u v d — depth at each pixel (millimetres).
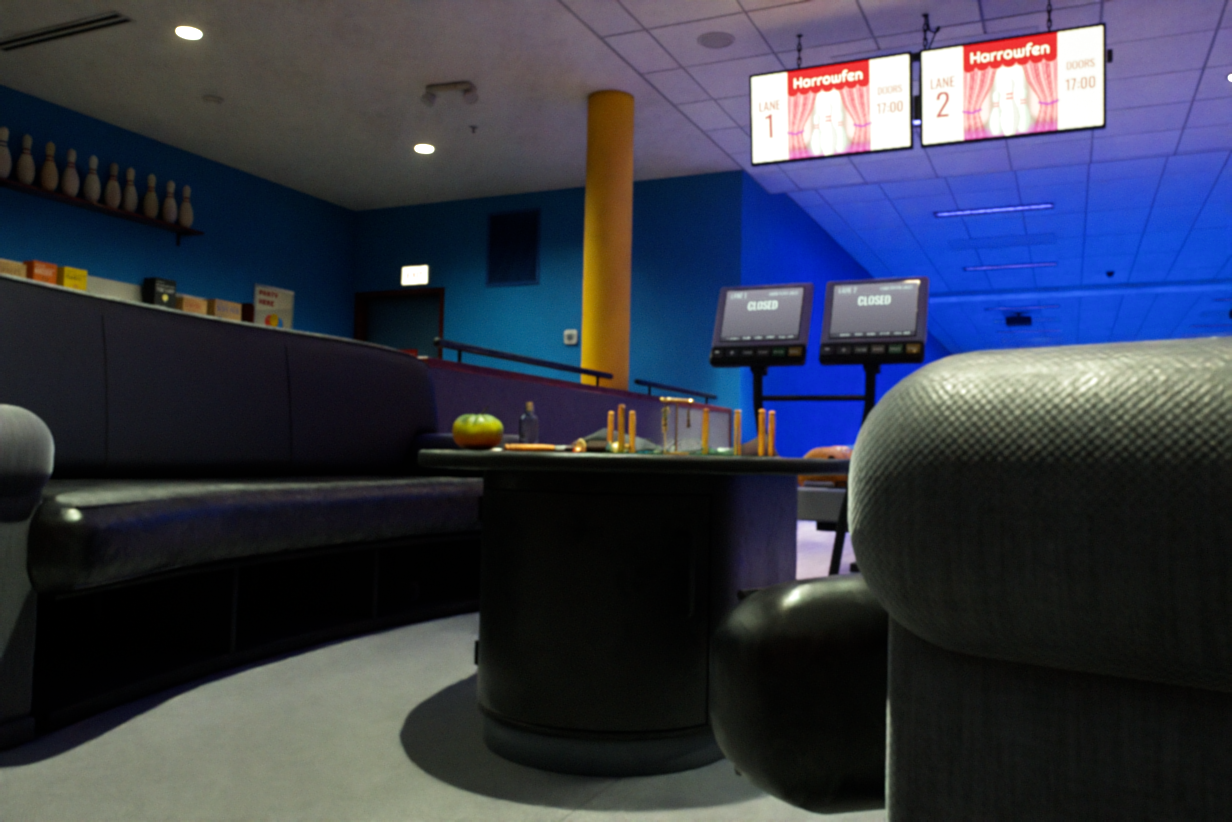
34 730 1800
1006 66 5253
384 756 1690
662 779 1601
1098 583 474
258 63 6424
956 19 5573
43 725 1778
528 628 1649
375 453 3402
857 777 702
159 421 2625
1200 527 446
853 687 700
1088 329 19119
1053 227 11001
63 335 2352
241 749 1713
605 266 6681
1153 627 466
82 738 1757
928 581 527
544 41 5987
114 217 7717
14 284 2248
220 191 8683
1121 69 6224
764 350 3089
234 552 2164
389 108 7214
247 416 2931
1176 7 5372
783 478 2059
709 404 8544
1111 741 506
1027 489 493
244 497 2199
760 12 5538
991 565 503
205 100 7059
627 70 6409
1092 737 511
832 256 11787
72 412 2354
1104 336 20090
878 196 9872
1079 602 482
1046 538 486
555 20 5695
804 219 10541
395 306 10169
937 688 562
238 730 1827
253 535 2208
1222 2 5304
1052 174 9004
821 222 11002
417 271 9879
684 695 1633
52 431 2292
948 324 18851
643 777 1609
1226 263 12736
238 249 8869
